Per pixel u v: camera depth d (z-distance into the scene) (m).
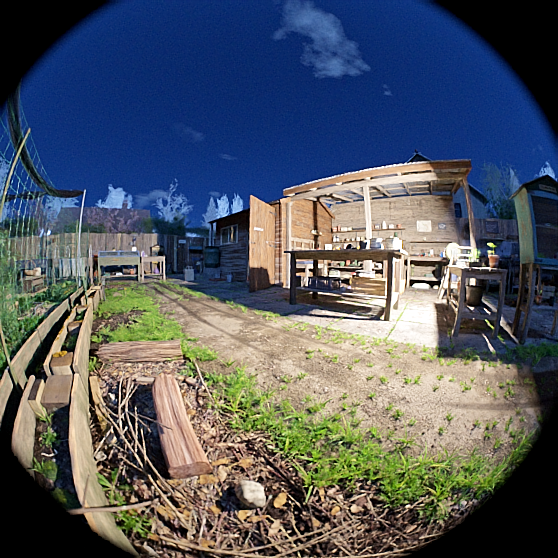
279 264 4.693
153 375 0.876
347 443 0.488
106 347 0.928
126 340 1.263
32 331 0.671
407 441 0.400
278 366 1.119
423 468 0.233
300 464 0.417
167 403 0.583
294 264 2.783
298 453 0.453
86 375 0.628
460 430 0.316
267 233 4.389
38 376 0.396
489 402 0.343
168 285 4.708
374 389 0.799
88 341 0.986
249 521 0.189
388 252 1.844
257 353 1.302
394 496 0.193
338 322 1.950
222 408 0.700
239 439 0.530
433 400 0.573
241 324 1.941
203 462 0.349
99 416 0.424
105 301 2.367
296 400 0.784
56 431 0.179
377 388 0.802
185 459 0.339
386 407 0.640
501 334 0.857
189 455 0.359
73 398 0.346
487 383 0.463
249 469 0.391
